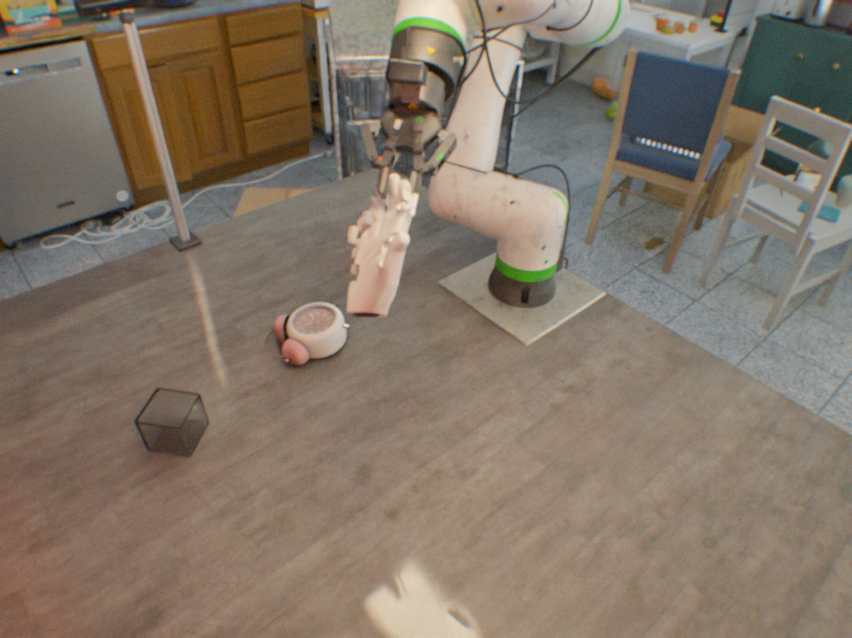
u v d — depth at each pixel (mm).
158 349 1187
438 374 1155
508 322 1267
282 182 3324
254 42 2980
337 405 1087
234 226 1549
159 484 948
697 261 2827
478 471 984
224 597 813
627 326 1281
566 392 1127
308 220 1581
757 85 3440
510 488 961
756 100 3478
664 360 1201
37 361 1151
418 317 1285
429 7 788
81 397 1084
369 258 780
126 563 845
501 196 1205
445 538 890
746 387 1148
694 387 1145
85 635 767
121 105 2691
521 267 1251
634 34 3407
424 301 1328
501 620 799
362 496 942
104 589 815
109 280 1357
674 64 2267
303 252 1465
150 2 1150
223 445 1011
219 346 1199
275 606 805
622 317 1304
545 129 4005
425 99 778
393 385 1129
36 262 2681
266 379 1132
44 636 764
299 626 786
